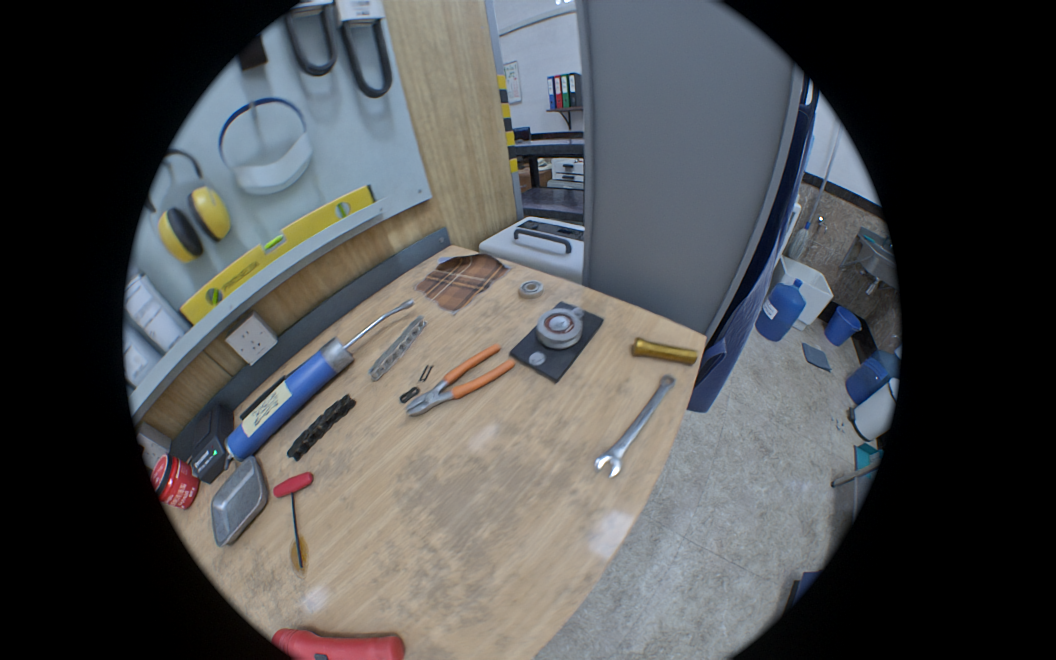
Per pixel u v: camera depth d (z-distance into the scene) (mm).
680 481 836
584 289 473
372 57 297
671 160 268
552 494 234
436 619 147
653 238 369
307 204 371
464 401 334
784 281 1135
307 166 335
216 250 258
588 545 190
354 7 180
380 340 451
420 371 383
